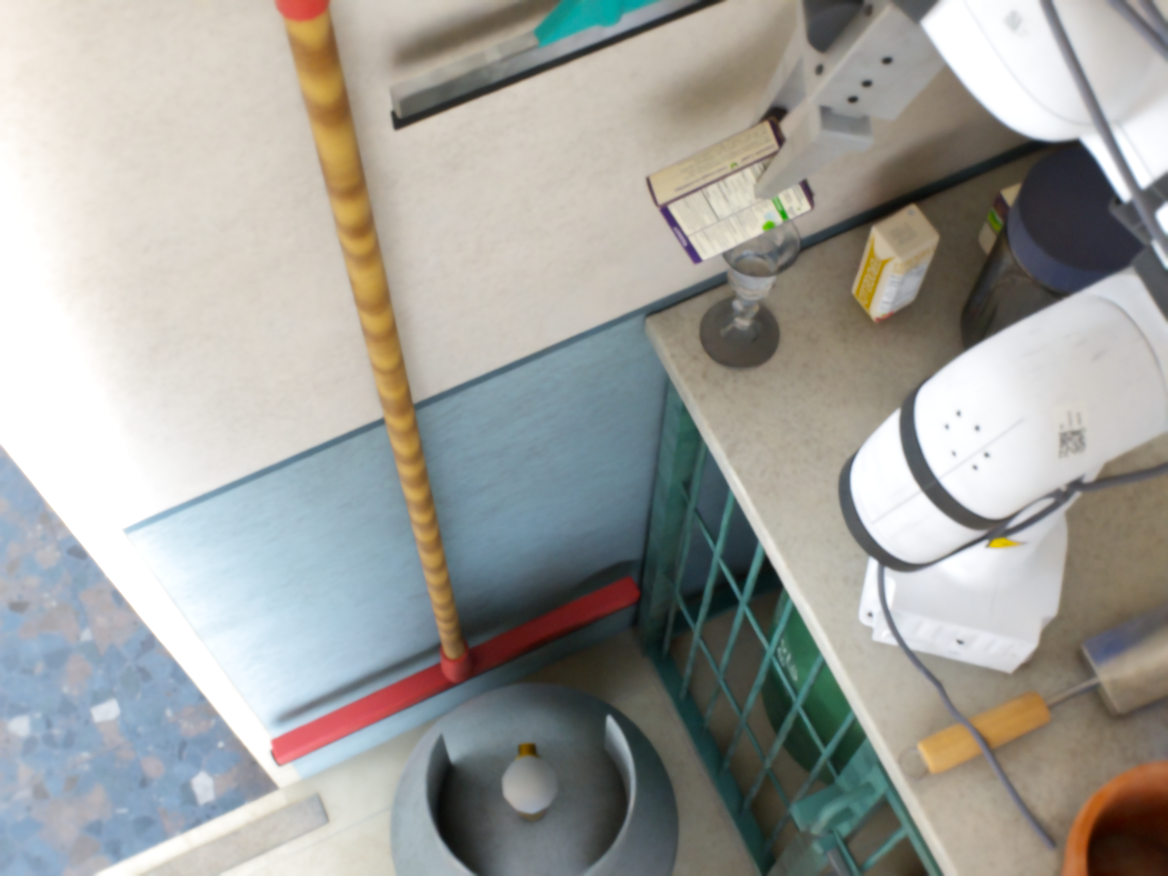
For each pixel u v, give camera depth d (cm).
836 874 141.1
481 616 181.7
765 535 124.5
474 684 204.6
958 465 80.7
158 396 108.6
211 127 86.9
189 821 204.9
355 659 174.9
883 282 125.4
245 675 163.6
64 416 105.5
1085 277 111.4
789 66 95.5
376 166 96.9
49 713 210.3
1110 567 123.3
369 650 174.4
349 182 88.5
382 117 92.9
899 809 120.1
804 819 142.0
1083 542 124.1
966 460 79.9
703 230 102.1
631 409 148.5
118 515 121.0
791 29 104.5
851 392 129.0
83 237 90.1
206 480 122.5
